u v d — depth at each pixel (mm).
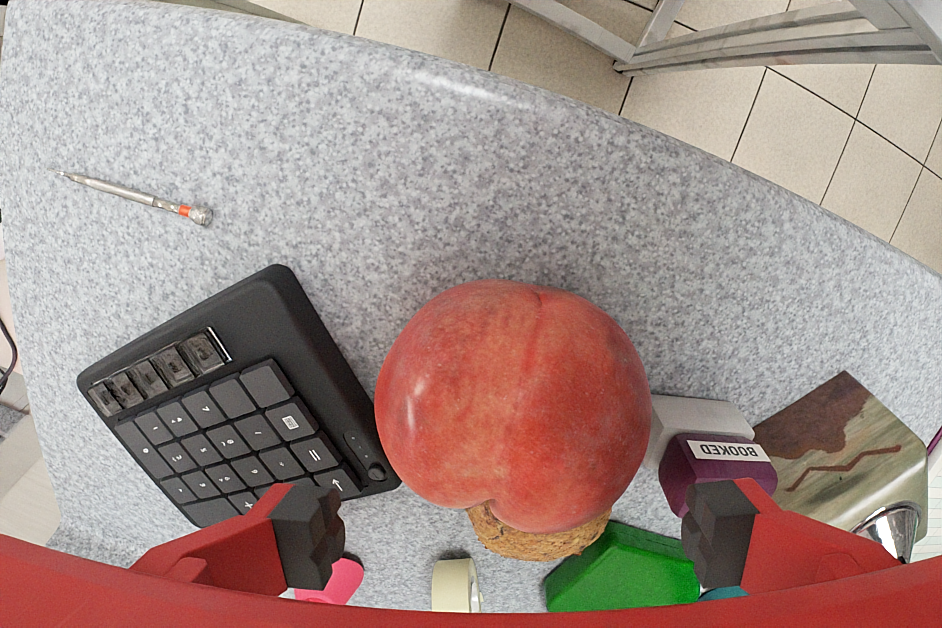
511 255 192
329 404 197
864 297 202
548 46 947
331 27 918
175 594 53
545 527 146
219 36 152
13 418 459
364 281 196
